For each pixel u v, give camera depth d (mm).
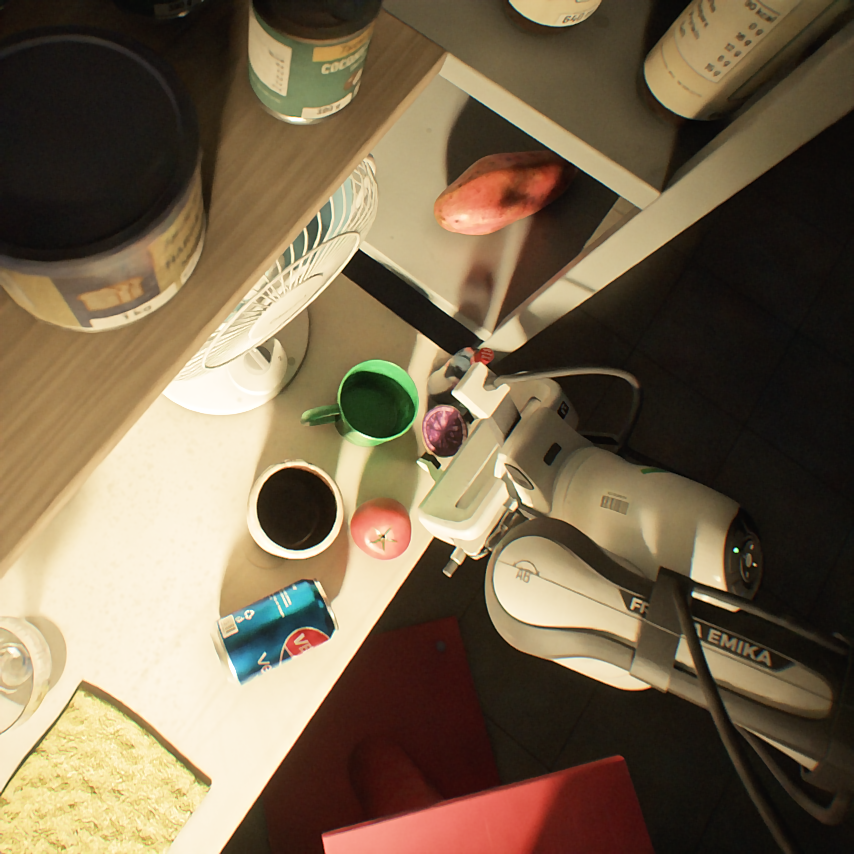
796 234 1901
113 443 396
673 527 557
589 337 1787
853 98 370
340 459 824
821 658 418
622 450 655
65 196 328
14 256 316
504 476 714
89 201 328
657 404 1737
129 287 362
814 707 411
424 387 855
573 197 900
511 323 780
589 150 519
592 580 510
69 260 316
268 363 794
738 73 459
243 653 696
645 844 761
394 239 873
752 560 550
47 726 727
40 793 704
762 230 1901
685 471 1686
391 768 1252
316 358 862
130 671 746
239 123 457
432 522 724
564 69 540
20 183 329
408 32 485
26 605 763
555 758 1484
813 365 1783
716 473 1687
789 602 1599
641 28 555
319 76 414
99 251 318
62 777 710
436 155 914
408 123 928
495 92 537
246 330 582
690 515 554
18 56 352
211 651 754
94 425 392
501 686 1524
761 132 418
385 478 819
